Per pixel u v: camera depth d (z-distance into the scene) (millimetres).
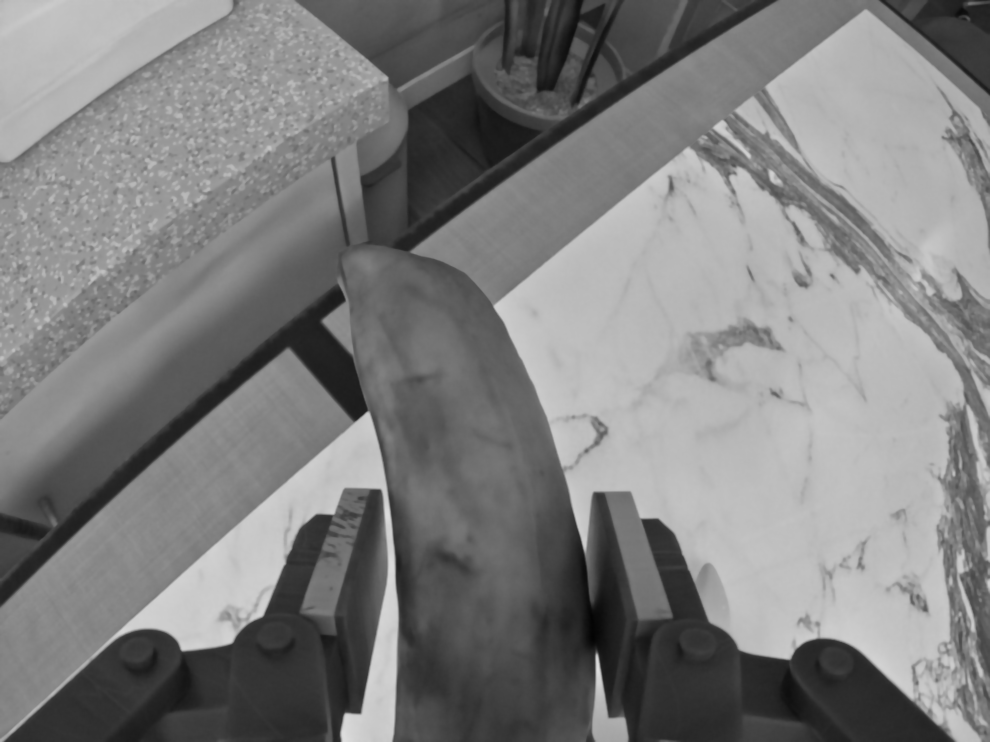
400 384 120
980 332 359
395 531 117
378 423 123
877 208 380
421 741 103
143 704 67
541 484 114
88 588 267
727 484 311
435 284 126
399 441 119
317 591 92
